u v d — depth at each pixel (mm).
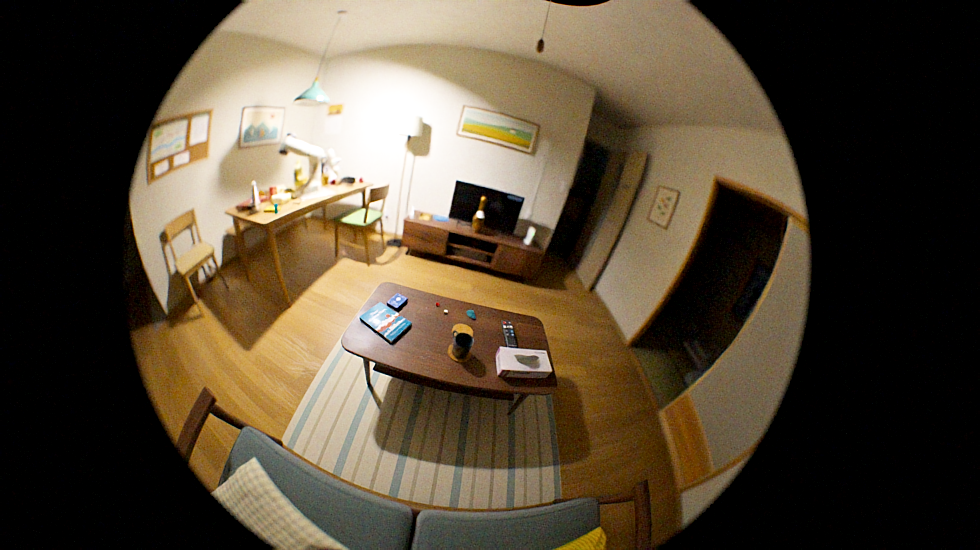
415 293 1054
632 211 1866
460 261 2327
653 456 476
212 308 664
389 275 1788
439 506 399
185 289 467
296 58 796
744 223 909
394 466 538
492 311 1071
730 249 1297
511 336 908
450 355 762
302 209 1027
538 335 972
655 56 364
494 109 1655
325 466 403
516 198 1899
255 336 772
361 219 1664
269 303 1039
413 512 269
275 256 906
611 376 1207
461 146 1891
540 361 752
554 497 434
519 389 678
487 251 2097
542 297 2052
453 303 1058
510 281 2193
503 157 1907
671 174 1187
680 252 1100
